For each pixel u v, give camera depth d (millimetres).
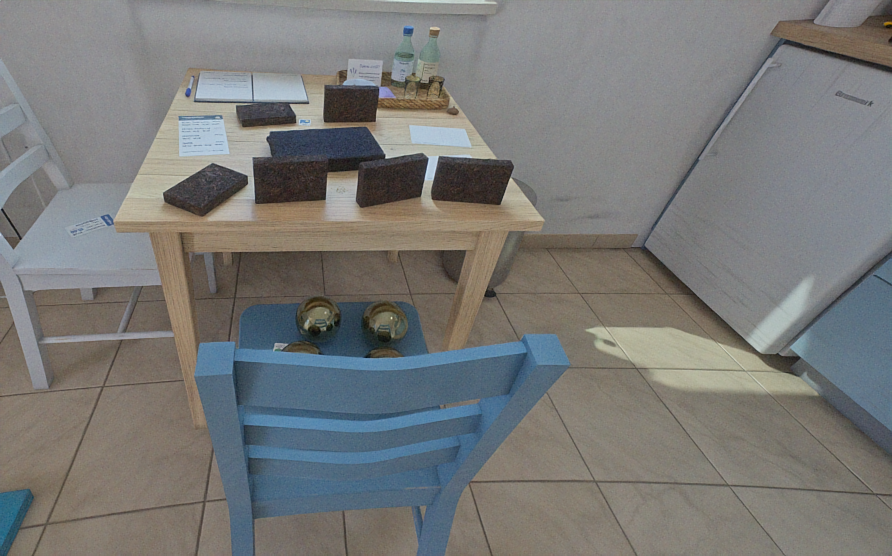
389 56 1512
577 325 1726
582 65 1600
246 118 1153
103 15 1380
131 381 1424
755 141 1646
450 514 831
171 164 991
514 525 1192
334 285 1796
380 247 989
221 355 460
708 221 1792
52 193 1704
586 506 1245
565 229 2034
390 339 943
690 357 1658
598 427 1416
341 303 1094
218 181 911
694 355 1666
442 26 1475
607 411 1461
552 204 1944
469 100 1630
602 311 1794
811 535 1270
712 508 1283
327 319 943
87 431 1305
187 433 1307
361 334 1025
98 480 1213
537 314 1753
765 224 1614
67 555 1100
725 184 1734
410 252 1990
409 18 1451
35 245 1197
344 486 779
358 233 960
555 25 1512
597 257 2053
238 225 853
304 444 604
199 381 452
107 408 1357
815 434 1483
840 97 1448
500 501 1230
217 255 1893
